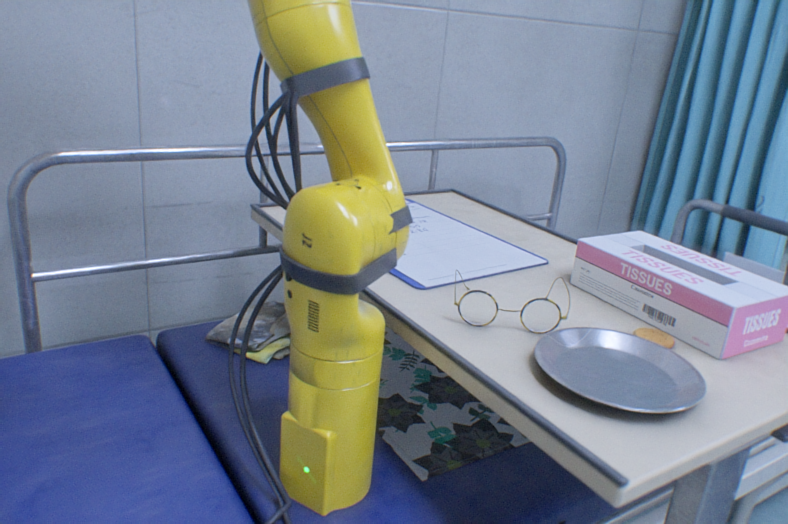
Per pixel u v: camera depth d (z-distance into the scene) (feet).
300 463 2.117
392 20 4.059
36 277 2.959
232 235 3.953
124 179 3.501
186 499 2.139
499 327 2.222
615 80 5.357
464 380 1.931
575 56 5.019
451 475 2.370
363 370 2.007
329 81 1.855
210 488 2.197
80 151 2.885
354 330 1.907
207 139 3.674
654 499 2.705
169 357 3.023
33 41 3.068
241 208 3.927
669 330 2.283
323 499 2.100
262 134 3.843
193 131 3.617
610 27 5.121
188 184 3.701
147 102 3.435
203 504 2.124
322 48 1.833
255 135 1.974
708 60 5.076
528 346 2.107
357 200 1.848
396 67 4.187
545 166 5.244
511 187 5.114
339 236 1.796
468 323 2.213
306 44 1.822
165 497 2.139
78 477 2.191
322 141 2.054
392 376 2.985
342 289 1.840
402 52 4.174
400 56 4.176
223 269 3.996
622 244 2.593
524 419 1.728
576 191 5.554
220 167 3.770
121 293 3.699
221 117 3.676
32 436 2.369
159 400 2.651
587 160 5.498
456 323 2.222
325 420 2.030
